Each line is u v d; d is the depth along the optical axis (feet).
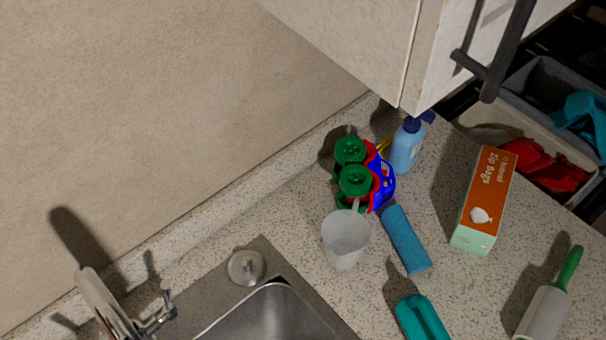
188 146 2.600
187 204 2.916
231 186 3.054
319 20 1.530
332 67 3.033
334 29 1.497
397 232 3.087
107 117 2.132
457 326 2.880
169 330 2.853
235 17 2.262
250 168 3.125
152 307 2.936
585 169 4.032
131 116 2.217
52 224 2.305
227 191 3.034
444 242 3.178
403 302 2.828
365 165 3.172
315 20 1.545
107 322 1.690
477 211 3.018
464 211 3.018
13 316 2.518
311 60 2.847
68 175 2.187
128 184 2.477
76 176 2.221
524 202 3.344
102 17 1.831
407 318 2.777
